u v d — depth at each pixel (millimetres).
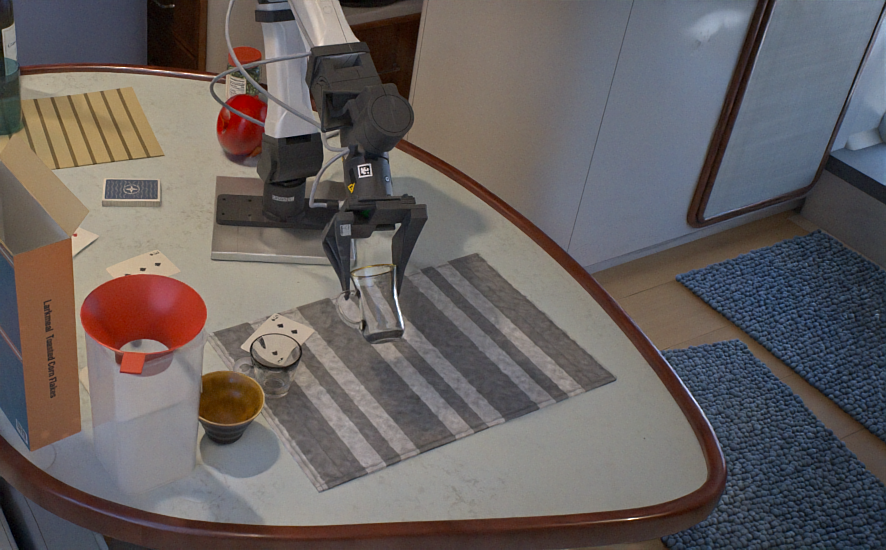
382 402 1373
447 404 1375
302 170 1584
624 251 2763
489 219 1725
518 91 2354
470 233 1691
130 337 1209
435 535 1201
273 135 1570
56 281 1174
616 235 2710
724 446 2327
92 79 2049
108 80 2049
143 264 1587
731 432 2354
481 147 2461
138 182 1745
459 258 1630
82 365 1410
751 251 2914
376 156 1338
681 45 2435
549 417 1370
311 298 1543
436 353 1453
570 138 2429
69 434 1306
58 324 1207
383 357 1442
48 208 1194
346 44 1383
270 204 1645
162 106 1976
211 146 1870
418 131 2627
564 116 2386
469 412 1365
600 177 2554
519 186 2481
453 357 1448
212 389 1324
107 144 1855
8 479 1274
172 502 1232
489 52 2345
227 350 1440
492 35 2323
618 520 1225
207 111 1969
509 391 1400
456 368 1431
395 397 1381
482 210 1745
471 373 1424
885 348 2603
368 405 1367
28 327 1185
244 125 1777
